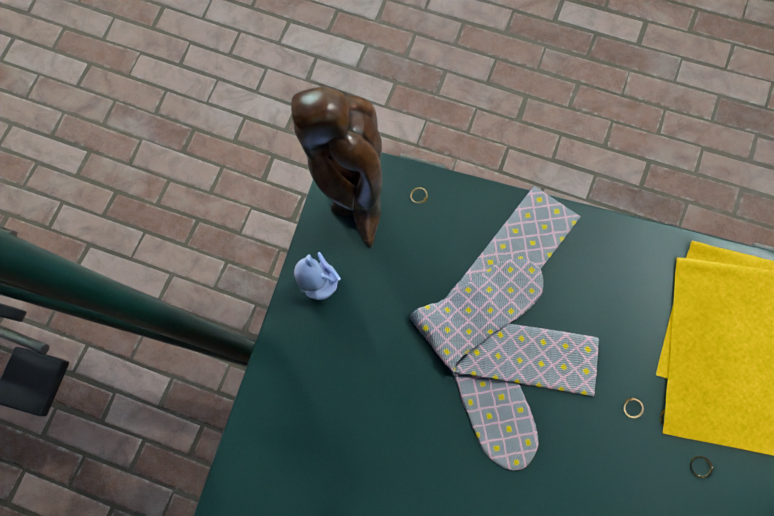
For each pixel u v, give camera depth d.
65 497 1.394
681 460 0.728
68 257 1.527
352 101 0.571
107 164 1.584
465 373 0.752
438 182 0.820
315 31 1.654
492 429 0.739
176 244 1.527
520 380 0.751
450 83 1.604
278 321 0.783
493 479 0.729
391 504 0.726
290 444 0.746
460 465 0.734
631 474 0.726
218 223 1.535
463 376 0.755
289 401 0.758
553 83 1.591
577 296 0.777
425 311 0.763
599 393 0.748
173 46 1.658
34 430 1.433
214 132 1.594
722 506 0.715
